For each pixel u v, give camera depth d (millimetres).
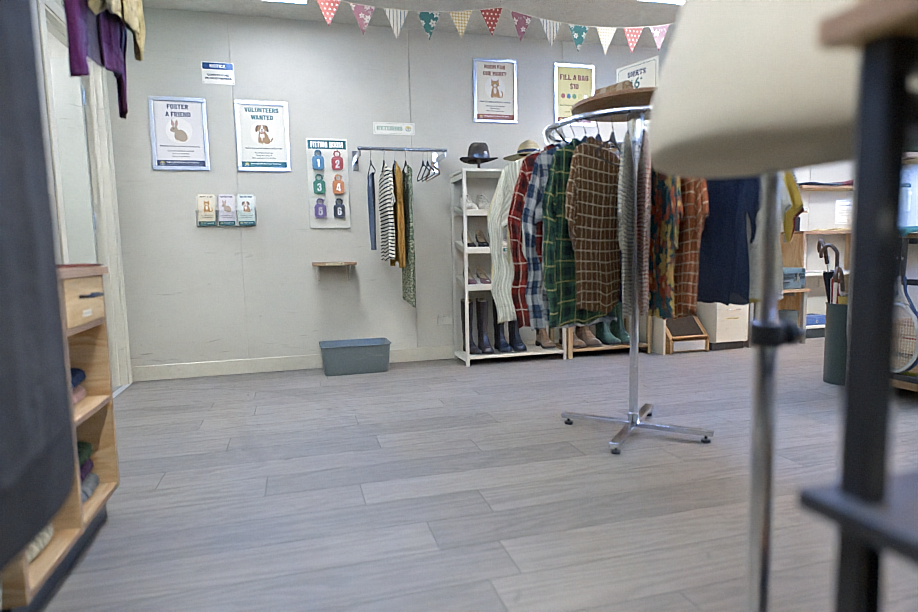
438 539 1684
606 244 2299
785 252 5088
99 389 1852
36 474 621
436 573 1507
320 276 4172
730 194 2091
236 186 3968
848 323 468
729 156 697
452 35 4260
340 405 3177
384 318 4323
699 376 3688
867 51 442
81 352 1828
